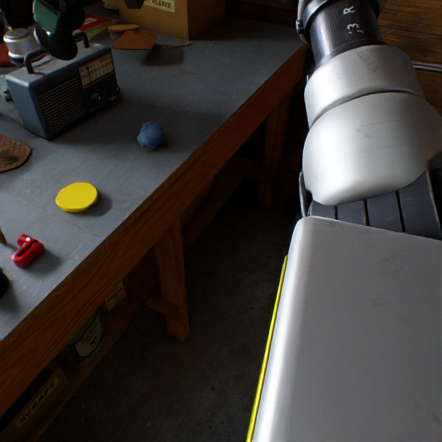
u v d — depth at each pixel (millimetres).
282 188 1593
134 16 1517
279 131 1809
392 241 166
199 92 1162
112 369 1516
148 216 899
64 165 902
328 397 120
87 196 804
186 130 1014
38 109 904
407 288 149
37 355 715
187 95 1148
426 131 258
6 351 610
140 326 1648
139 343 1594
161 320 1669
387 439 112
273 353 134
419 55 1427
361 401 119
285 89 1509
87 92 1007
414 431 114
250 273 1851
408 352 131
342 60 299
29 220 774
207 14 1482
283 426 114
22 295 648
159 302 1415
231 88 1182
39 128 946
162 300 1416
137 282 1449
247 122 1263
